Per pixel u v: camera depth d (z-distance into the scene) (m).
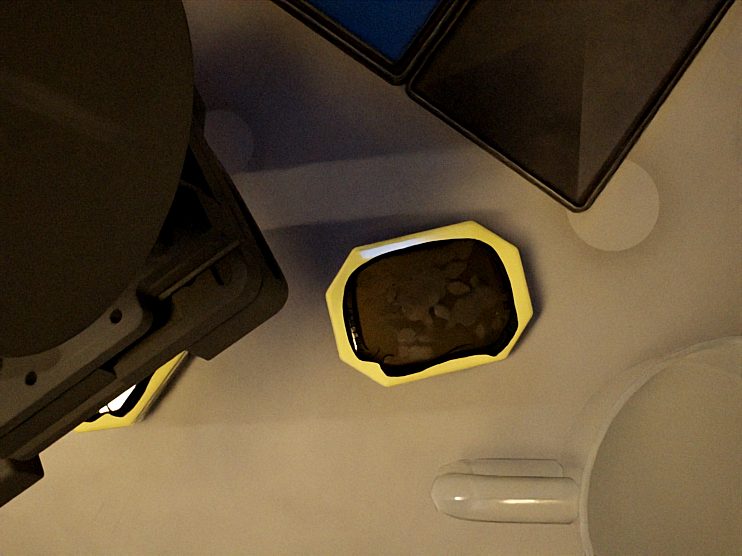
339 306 0.601
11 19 0.227
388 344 0.600
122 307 0.334
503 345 0.601
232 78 0.637
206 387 0.634
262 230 0.635
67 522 0.632
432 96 0.634
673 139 0.637
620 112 0.634
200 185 0.347
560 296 0.635
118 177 0.252
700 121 0.637
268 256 0.355
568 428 0.634
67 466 0.633
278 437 0.633
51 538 0.632
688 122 0.637
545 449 0.634
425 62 0.629
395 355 0.600
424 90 0.634
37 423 0.348
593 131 0.634
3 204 0.234
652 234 0.636
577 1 0.635
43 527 0.632
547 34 0.635
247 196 0.636
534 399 0.634
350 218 0.636
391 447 0.633
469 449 0.634
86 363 0.335
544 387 0.634
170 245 0.332
